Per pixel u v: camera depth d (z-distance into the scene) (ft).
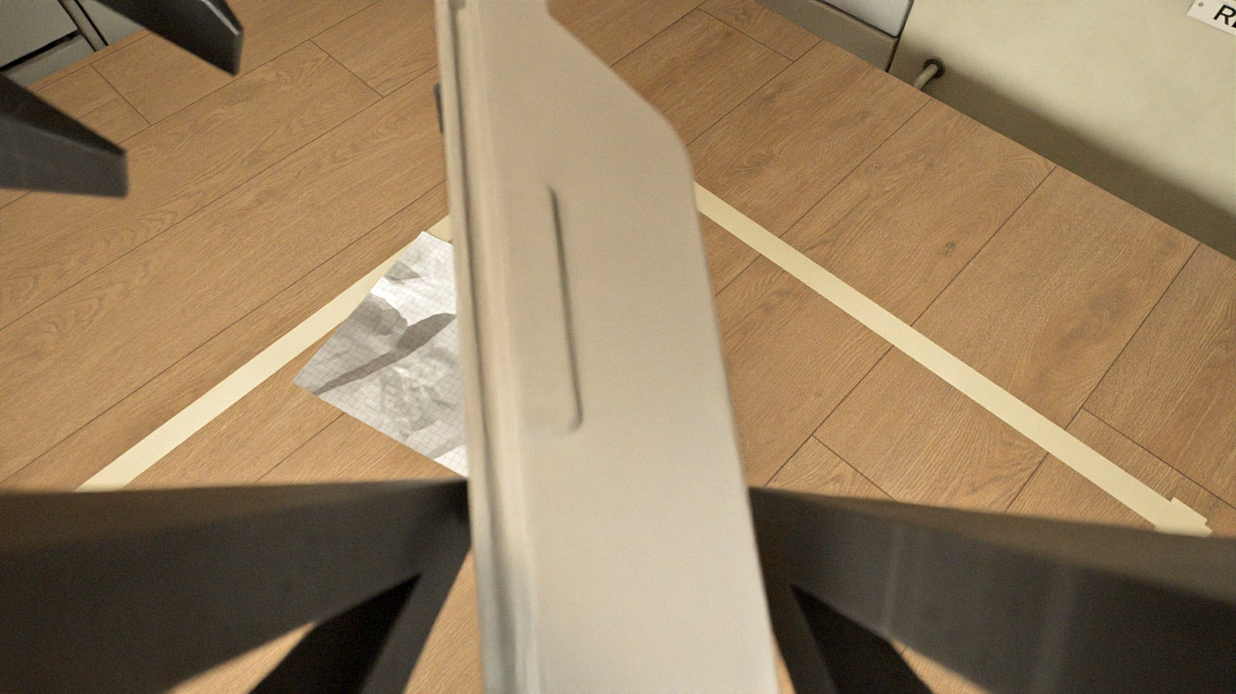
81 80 2.170
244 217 1.892
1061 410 1.591
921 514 0.207
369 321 1.721
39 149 0.307
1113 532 0.168
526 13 0.304
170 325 1.724
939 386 1.624
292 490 0.213
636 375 0.265
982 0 2.418
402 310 1.738
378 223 1.878
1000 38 2.456
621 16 2.300
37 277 1.800
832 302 1.740
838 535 0.229
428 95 2.122
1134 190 2.465
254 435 1.578
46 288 1.783
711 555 0.250
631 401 0.262
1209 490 1.496
